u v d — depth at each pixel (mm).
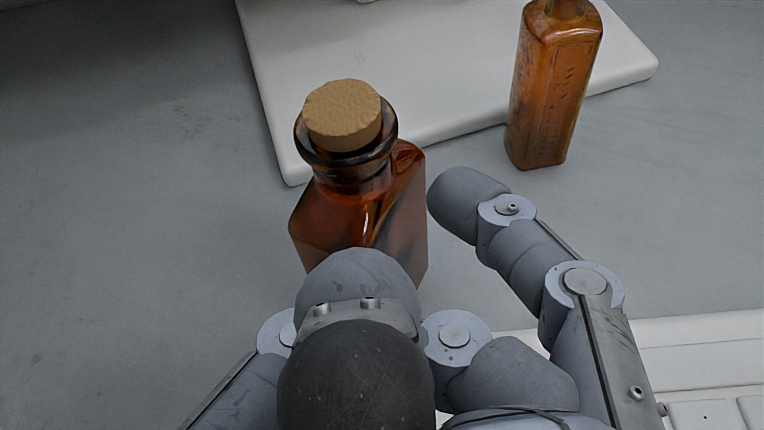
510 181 287
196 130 328
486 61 318
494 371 107
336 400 56
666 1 354
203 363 246
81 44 385
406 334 71
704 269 250
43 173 320
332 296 82
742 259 251
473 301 251
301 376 59
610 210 271
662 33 338
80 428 235
